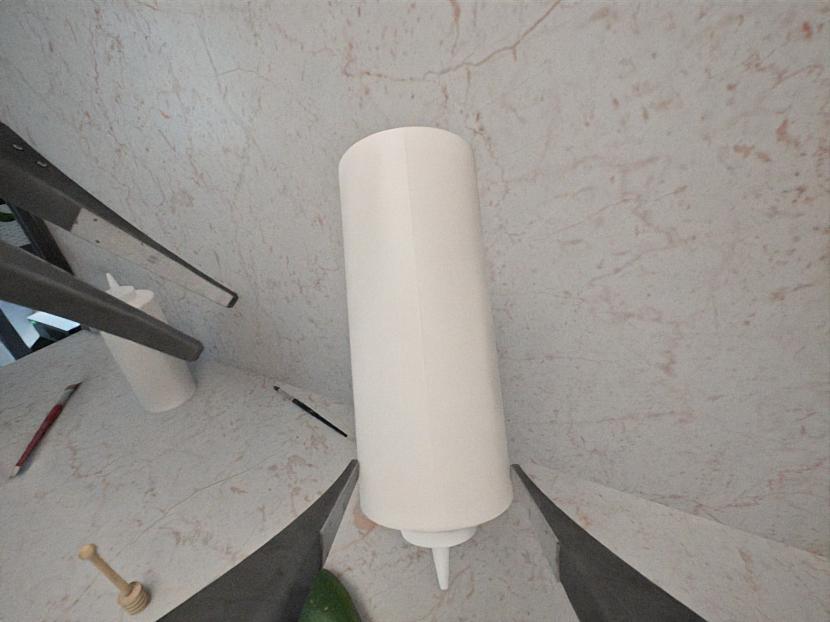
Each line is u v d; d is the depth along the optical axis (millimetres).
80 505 463
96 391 653
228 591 93
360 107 350
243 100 401
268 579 97
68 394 639
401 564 388
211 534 424
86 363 728
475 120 314
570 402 416
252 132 416
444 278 170
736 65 236
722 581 364
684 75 248
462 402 164
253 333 614
